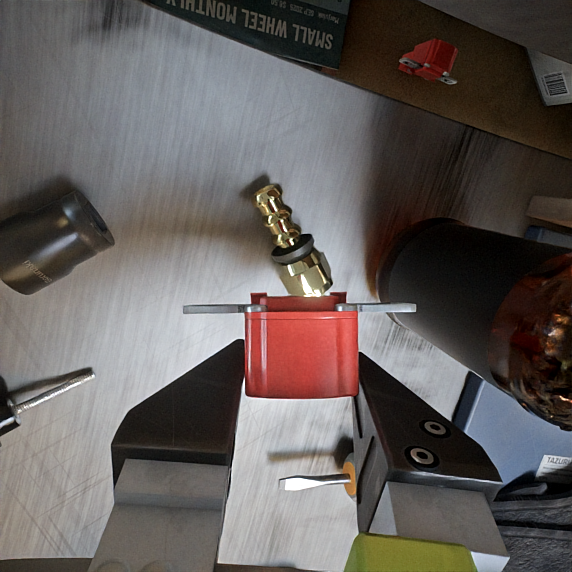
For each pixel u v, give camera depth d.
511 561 0.318
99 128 0.201
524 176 0.269
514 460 0.316
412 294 0.216
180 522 0.101
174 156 0.212
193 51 0.203
